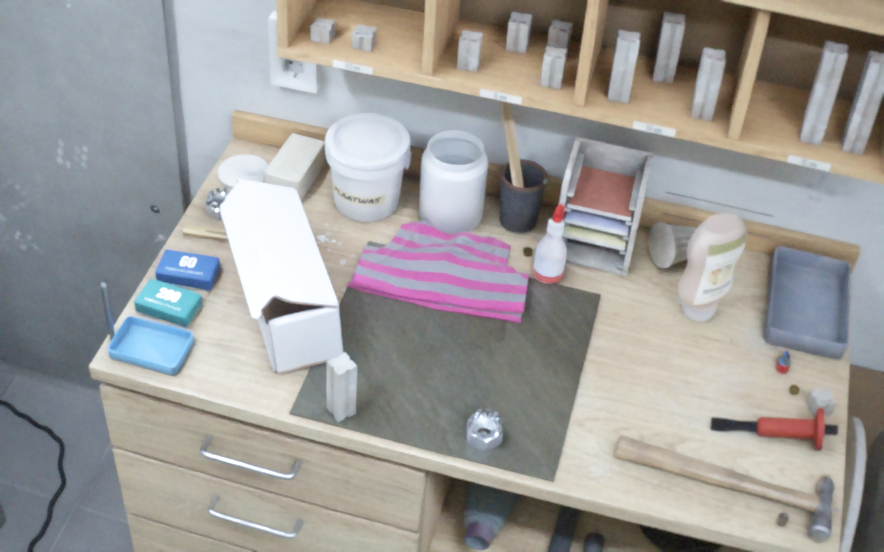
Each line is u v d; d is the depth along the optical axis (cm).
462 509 202.5
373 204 196.9
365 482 175.6
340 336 175.1
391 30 184.0
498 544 197.4
